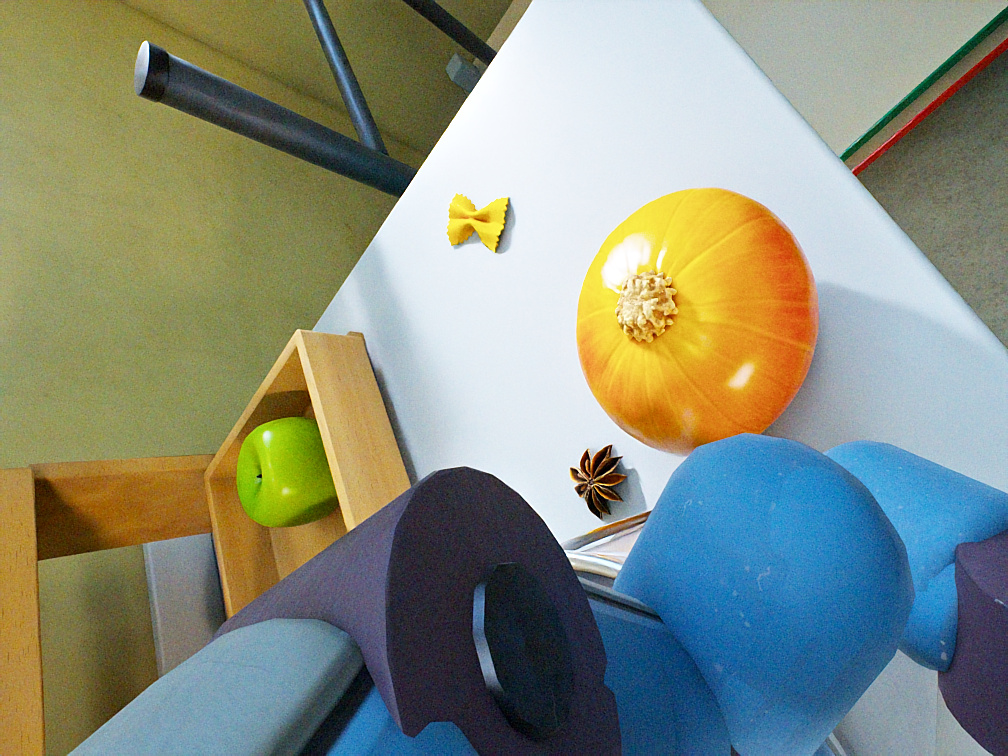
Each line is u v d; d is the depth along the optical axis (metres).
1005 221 0.823
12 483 0.324
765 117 0.218
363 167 0.467
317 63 1.200
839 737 0.086
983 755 0.166
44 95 0.742
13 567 0.304
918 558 0.058
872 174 0.940
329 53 0.557
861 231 0.194
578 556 0.103
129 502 0.421
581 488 0.259
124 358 0.621
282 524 0.342
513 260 0.304
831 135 0.707
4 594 0.296
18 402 0.526
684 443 0.182
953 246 0.863
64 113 0.748
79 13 0.875
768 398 0.169
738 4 0.795
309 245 0.958
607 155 0.266
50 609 0.461
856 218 0.195
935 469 0.064
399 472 0.336
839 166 0.200
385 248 0.385
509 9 1.103
